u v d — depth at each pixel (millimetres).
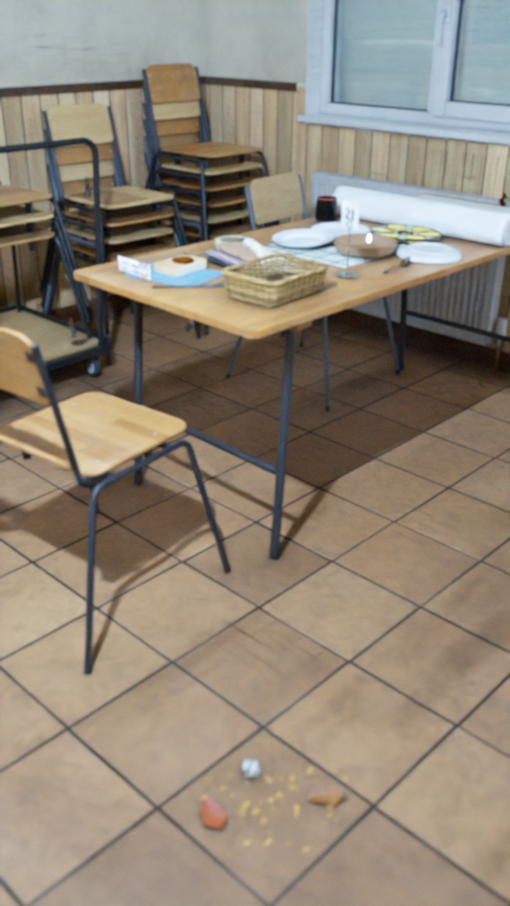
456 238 2903
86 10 3906
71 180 3952
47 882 1567
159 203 4248
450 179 3710
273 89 4217
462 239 2890
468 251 2744
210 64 4458
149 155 4233
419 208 2963
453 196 3615
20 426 2229
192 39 4376
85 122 3920
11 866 1596
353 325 4344
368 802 1732
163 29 4232
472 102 3644
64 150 3888
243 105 4392
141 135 4340
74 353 3571
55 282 4055
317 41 4036
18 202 3283
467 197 3576
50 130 3814
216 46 4390
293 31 4032
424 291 3870
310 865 1603
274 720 1931
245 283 2202
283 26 4062
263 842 1645
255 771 1769
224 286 2375
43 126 3938
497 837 1657
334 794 1741
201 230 4087
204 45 4442
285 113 4220
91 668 2059
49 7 3775
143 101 4284
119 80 4146
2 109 3772
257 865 1600
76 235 3916
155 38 4216
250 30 4206
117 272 2497
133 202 3728
